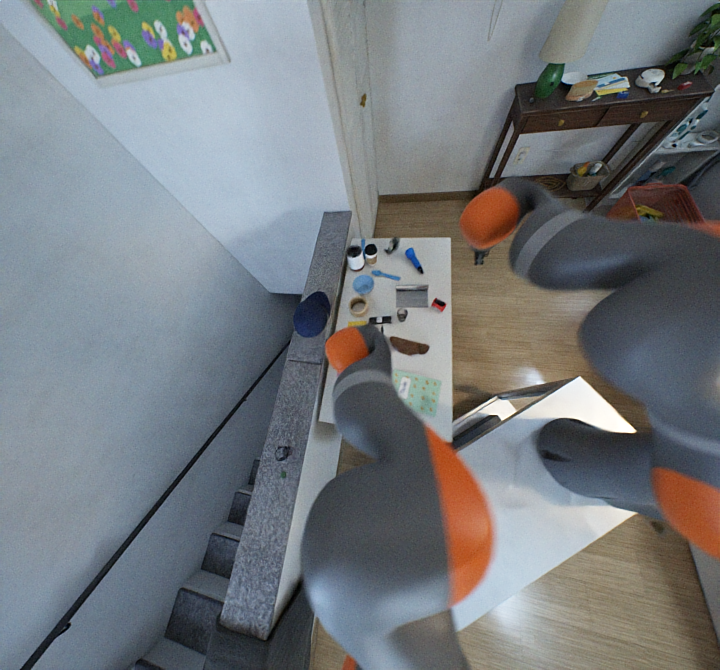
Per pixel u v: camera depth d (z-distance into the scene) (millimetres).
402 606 182
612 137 1565
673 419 312
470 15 1180
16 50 750
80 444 982
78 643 1028
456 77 1398
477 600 633
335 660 1154
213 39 677
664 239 285
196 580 1592
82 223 934
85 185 934
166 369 1325
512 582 634
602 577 1110
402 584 182
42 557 897
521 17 1164
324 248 1138
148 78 786
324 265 1098
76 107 892
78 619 1021
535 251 388
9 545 815
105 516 1090
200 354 1547
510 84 1394
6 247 761
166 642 1417
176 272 1338
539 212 402
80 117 905
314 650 1166
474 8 1158
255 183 1137
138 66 767
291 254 1651
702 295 234
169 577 1450
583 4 978
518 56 1286
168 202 1262
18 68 756
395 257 1120
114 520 1128
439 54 1320
